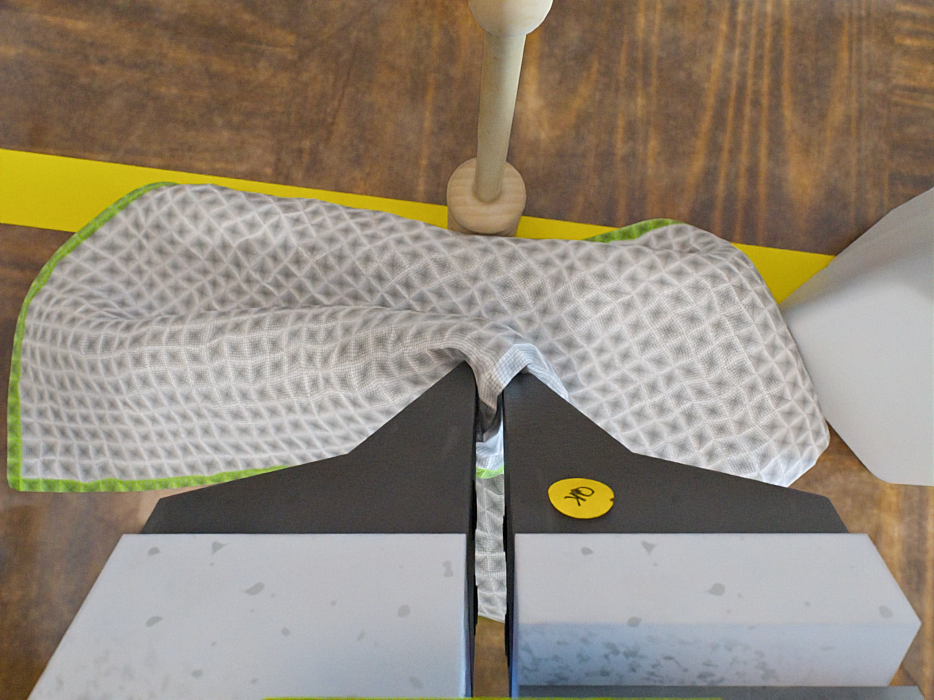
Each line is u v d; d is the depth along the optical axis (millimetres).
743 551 72
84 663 63
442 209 203
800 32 215
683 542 73
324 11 210
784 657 68
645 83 211
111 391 174
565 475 88
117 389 172
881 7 217
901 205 196
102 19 208
